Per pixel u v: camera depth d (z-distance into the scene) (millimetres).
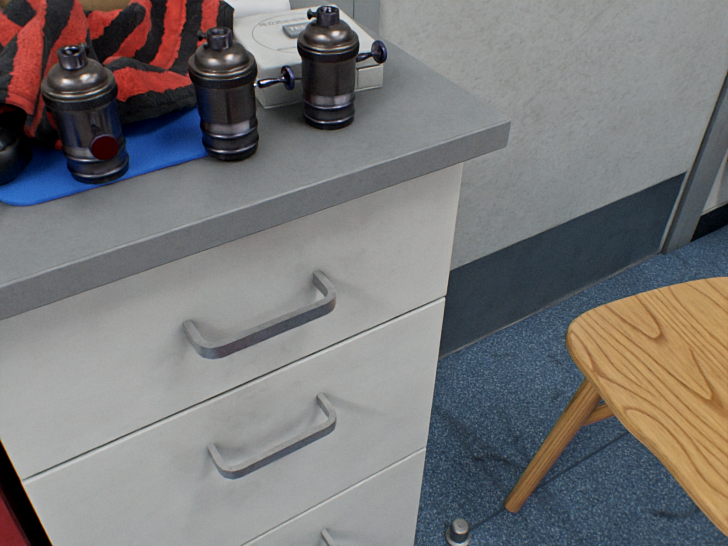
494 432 1434
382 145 519
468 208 1329
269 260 547
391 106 564
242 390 616
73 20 502
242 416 636
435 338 735
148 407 566
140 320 512
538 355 1595
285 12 615
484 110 562
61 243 426
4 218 443
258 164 496
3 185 465
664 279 1800
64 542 602
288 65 542
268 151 509
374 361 699
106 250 423
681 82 1477
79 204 456
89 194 465
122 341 513
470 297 1500
